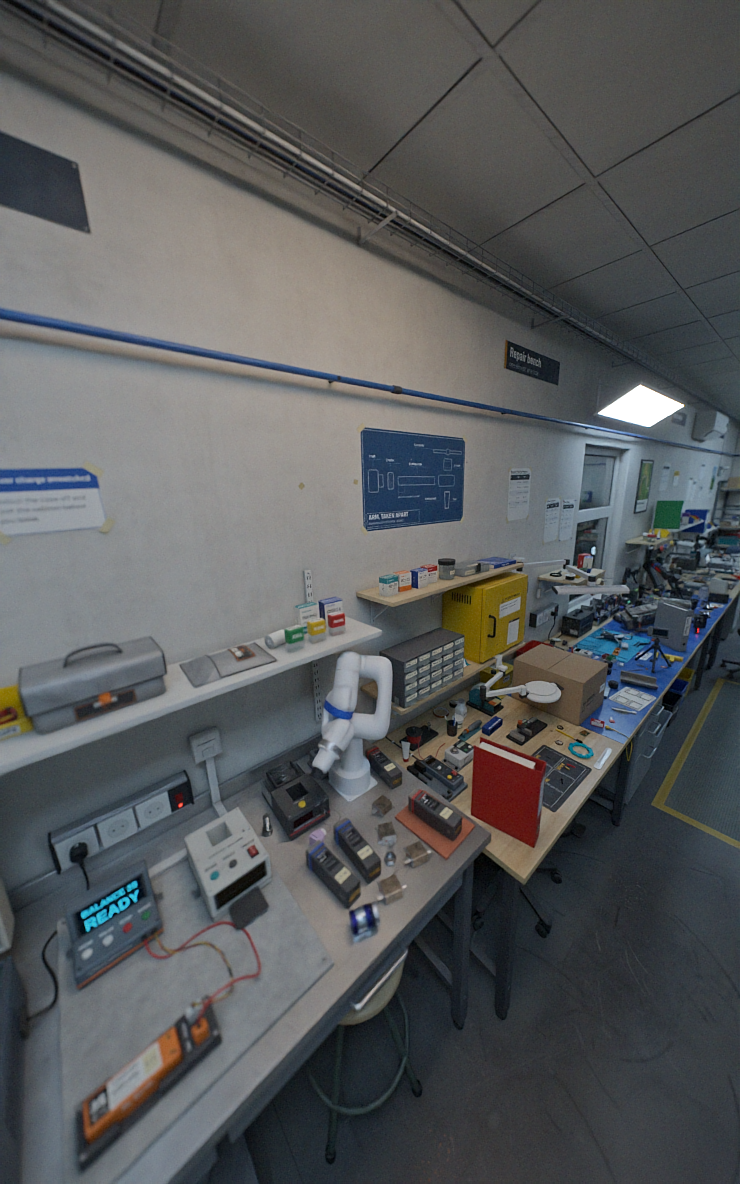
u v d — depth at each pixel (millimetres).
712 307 2188
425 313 1519
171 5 754
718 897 1753
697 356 3065
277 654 1134
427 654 1500
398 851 1084
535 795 1178
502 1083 1231
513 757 1230
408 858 1044
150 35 803
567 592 2049
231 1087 664
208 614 1163
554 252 1611
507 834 1277
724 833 2063
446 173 1185
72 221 819
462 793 1454
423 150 1101
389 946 870
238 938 875
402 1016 1395
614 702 2011
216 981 799
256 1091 668
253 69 875
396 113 991
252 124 873
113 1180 571
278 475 1232
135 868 938
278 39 819
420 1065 1275
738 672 3754
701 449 4913
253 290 1084
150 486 1003
